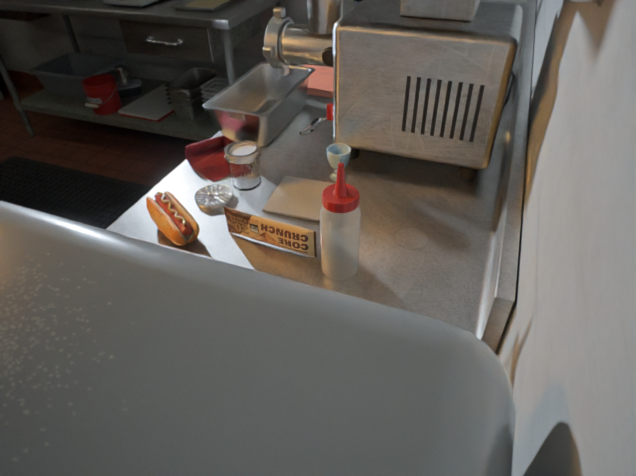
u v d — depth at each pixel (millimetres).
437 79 885
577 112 483
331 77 1476
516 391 471
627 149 290
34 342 308
